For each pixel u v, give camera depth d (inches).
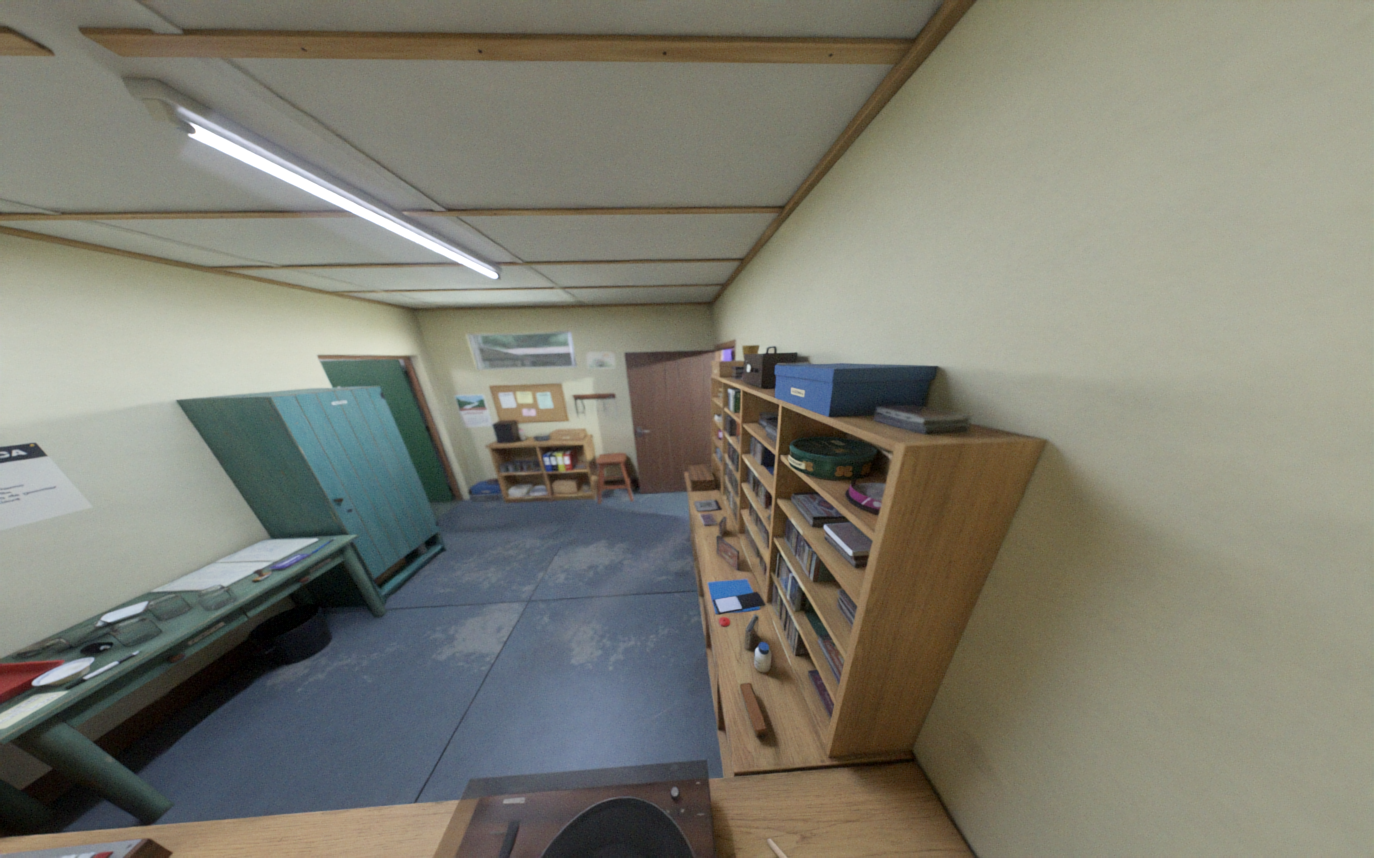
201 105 24.30
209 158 30.67
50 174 32.42
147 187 35.17
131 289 53.77
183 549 57.53
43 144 28.19
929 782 25.50
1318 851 9.68
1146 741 13.18
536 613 74.93
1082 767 15.41
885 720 25.05
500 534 109.95
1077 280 14.39
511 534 109.75
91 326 49.78
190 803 43.65
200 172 32.79
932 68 20.99
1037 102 15.44
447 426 127.72
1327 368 9.08
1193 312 11.30
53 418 46.22
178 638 43.85
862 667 22.24
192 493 59.05
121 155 29.90
